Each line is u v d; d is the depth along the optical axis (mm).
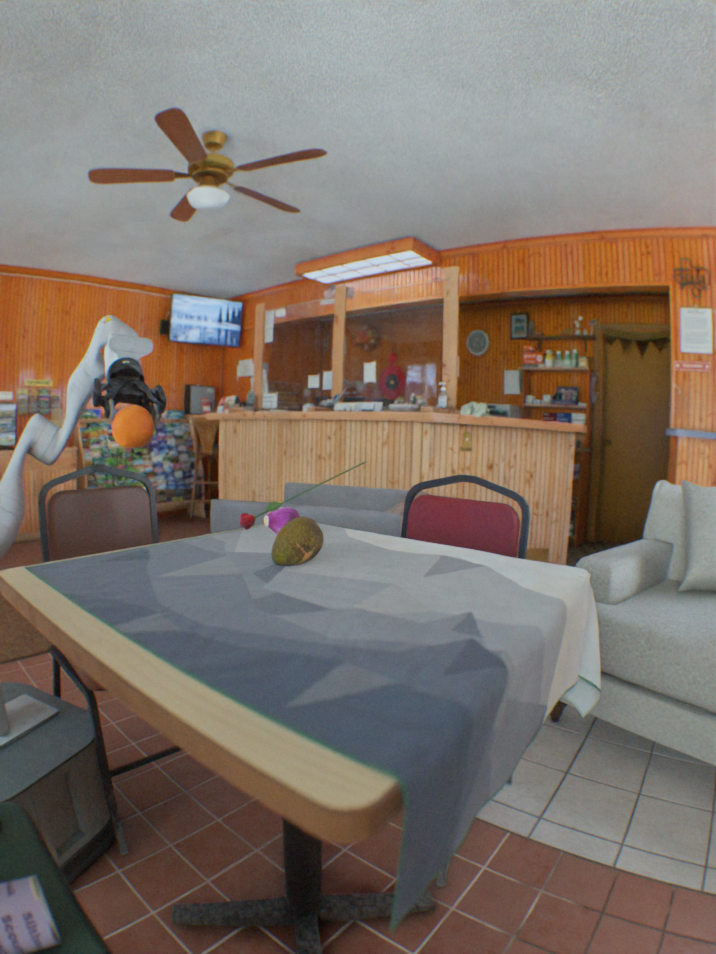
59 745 973
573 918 856
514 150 2333
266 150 2484
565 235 3389
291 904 861
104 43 1421
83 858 940
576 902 902
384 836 1181
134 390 887
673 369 3027
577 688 968
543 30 1374
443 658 530
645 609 1505
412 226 3594
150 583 740
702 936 705
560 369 4827
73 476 1298
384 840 1166
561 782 1369
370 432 3512
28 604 608
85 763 989
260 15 1403
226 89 1880
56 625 549
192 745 379
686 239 2843
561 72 1606
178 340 5318
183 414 5734
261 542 1053
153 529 1489
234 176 2787
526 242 3610
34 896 360
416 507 1432
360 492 2255
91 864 961
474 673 488
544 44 1454
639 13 1138
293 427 3982
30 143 2036
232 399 4666
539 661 595
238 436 4426
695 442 2924
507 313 5339
